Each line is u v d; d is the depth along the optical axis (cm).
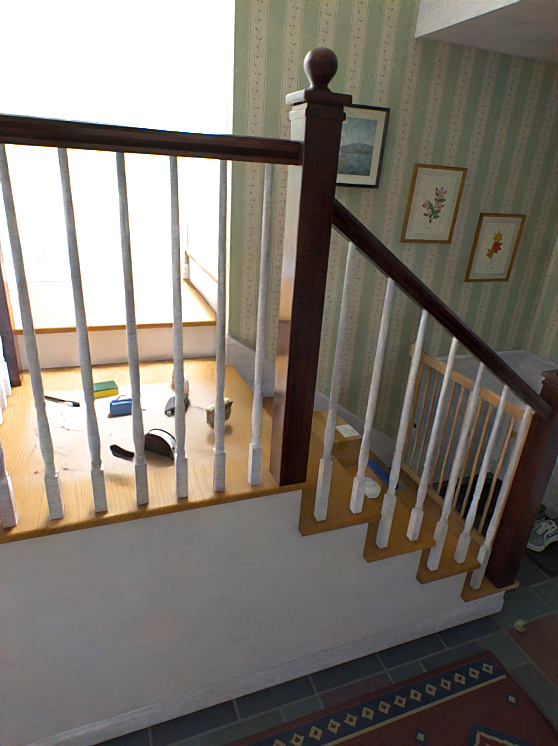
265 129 191.3
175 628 154.6
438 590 199.3
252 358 228.5
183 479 132.2
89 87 245.4
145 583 142.8
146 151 97.0
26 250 264.5
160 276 294.2
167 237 287.9
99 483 123.5
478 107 219.7
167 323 218.4
